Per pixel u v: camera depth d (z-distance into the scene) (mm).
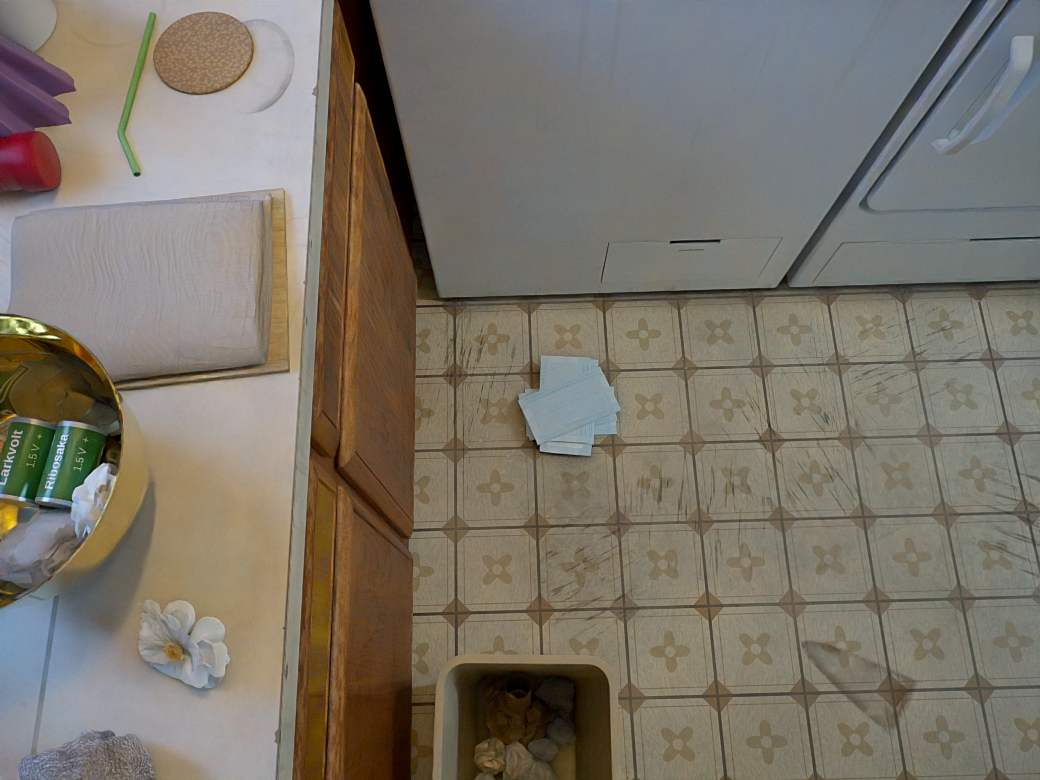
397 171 1405
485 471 1545
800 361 1606
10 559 555
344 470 859
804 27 951
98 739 523
